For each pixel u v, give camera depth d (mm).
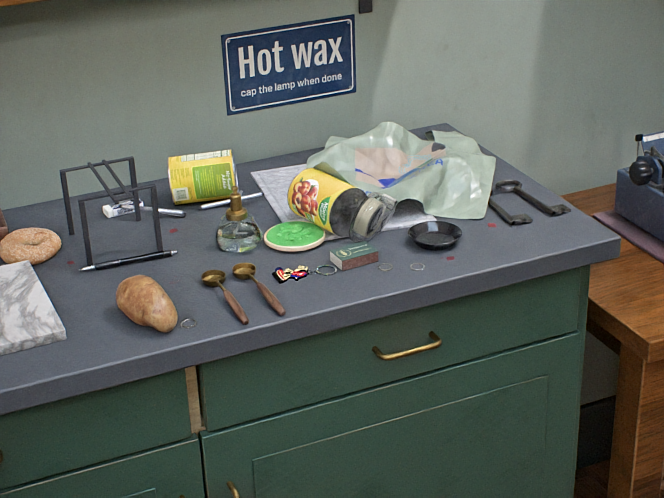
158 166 2014
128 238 1802
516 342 1796
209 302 1619
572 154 2366
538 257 1706
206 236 1800
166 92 1966
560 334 1828
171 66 1952
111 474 1595
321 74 2066
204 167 1861
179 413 1600
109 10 1873
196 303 1618
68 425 1537
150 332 1554
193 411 1631
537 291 1772
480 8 2145
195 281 1674
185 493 1658
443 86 2180
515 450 1884
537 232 1775
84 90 1908
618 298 1995
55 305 1626
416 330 1708
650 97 2388
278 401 1659
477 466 1864
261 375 1629
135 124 1967
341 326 1612
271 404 1656
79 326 1574
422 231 1777
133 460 1600
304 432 1700
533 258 1703
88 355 1509
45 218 1875
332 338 1653
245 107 2033
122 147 1974
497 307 1753
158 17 1909
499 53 2200
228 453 1660
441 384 1769
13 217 1883
